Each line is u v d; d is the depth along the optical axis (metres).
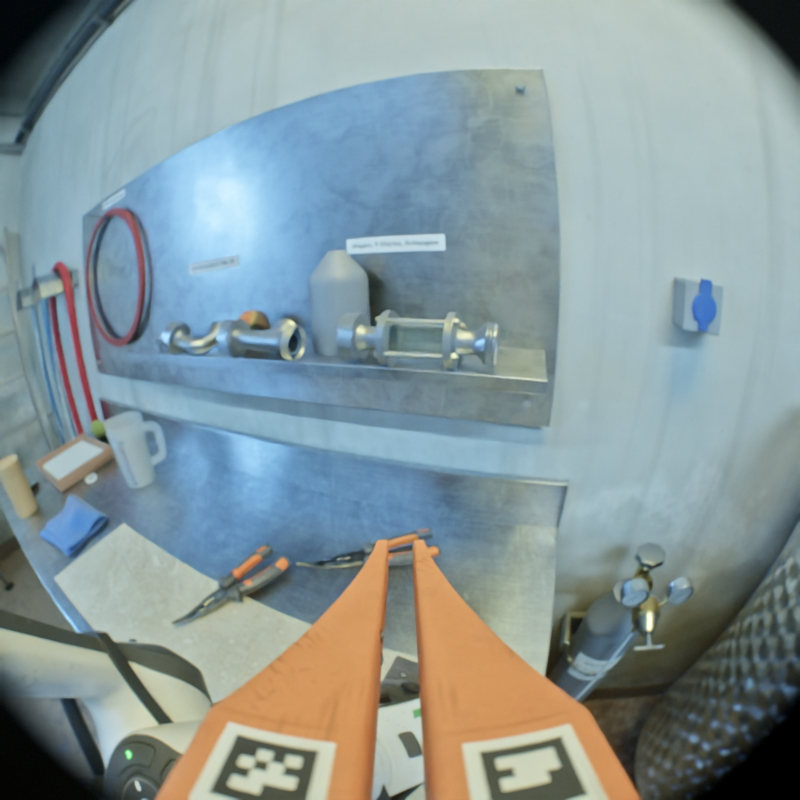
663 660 0.673
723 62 0.245
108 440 0.974
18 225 1.176
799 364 0.368
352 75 0.486
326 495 0.763
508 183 0.471
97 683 0.100
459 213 0.511
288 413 0.768
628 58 0.323
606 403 0.546
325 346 0.544
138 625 0.380
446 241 0.532
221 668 0.349
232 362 0.521
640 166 0.400
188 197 0.657
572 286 0.509
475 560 0.570
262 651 0.391
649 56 0.304
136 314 0.801
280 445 0.770
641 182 0.410
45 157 0.897
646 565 0.476
